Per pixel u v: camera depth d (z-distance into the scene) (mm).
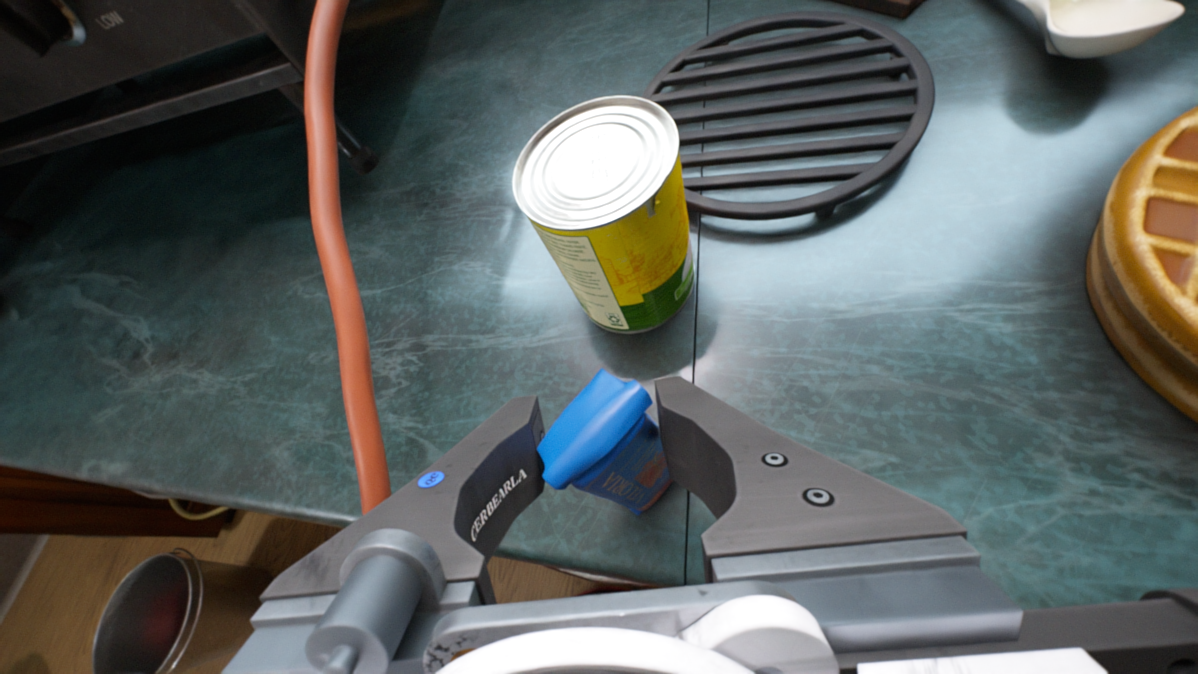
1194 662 60
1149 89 236
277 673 70
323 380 325
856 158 271
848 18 296
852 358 224
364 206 397
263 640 76
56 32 299
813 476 90
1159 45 245
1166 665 60
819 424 216
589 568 223
